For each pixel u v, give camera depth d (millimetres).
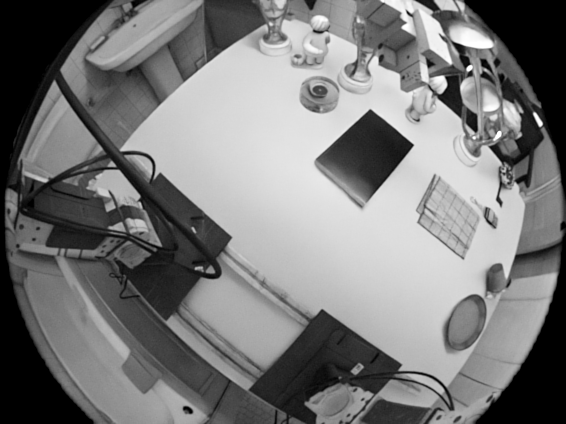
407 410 154
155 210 121
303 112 543
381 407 189
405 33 97
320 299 456
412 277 460
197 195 503
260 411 1051
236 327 445
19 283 686
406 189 501
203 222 448
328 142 525
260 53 593
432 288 453
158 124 546
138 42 599
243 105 550
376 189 474
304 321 418
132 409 841
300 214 491
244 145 526
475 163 491
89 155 970
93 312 756
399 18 84
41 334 658
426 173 509
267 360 430
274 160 517
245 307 454
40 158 623
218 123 540
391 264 467
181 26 725
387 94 558
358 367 381
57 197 170
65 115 660
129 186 511
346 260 471
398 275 462
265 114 543
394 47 116
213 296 458
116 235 232
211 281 465
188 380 850
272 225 487
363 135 505
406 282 458
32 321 627
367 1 80
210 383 935
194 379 889
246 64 583
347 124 535
